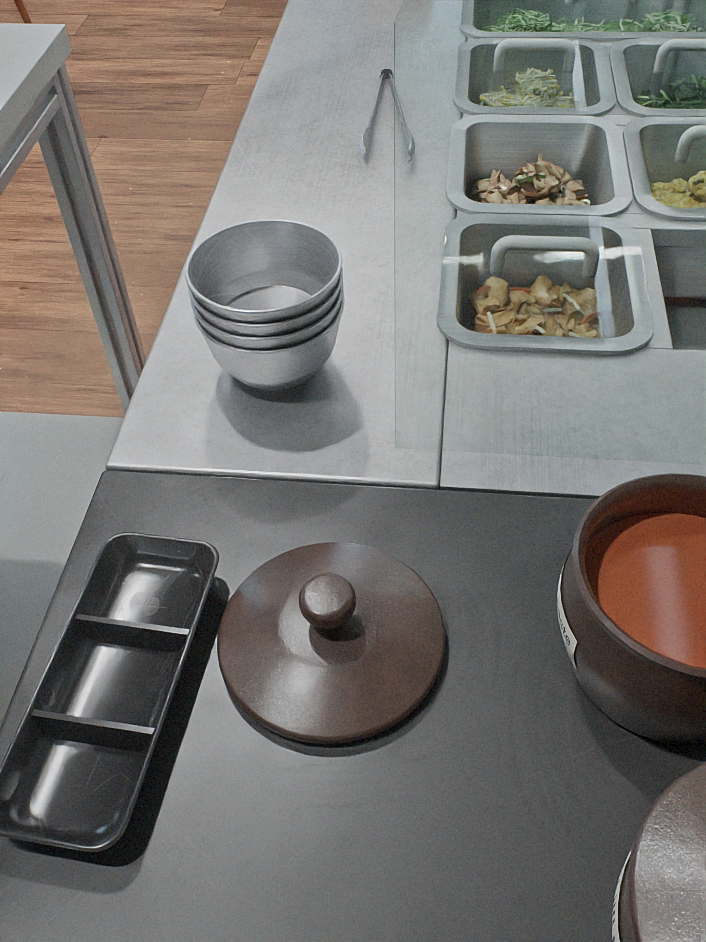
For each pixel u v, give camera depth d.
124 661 0.493
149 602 0.518
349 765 0.454
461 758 0.454
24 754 0.451
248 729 0.469
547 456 0.590
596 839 0.425
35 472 1.481
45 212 2.451
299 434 0.613
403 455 0.596
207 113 2.798
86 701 0.477
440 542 0.546
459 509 0.563
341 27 1.058
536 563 0.533
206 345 0.680
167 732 0.470
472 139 0.894
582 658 0.434
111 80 2.977
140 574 0.532
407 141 0.863
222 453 0.603
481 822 0.433
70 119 1.172
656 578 0.455
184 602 0.517
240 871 0.422
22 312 2.157
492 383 0.639
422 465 0.589
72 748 0.460
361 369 0.654
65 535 1.389
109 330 1.420
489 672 0.486
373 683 0.466
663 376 0.637
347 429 0.614
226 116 2.780
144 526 0.564
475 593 0.520
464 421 0.615
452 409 0.623
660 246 0.802
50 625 0.517
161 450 0.608
